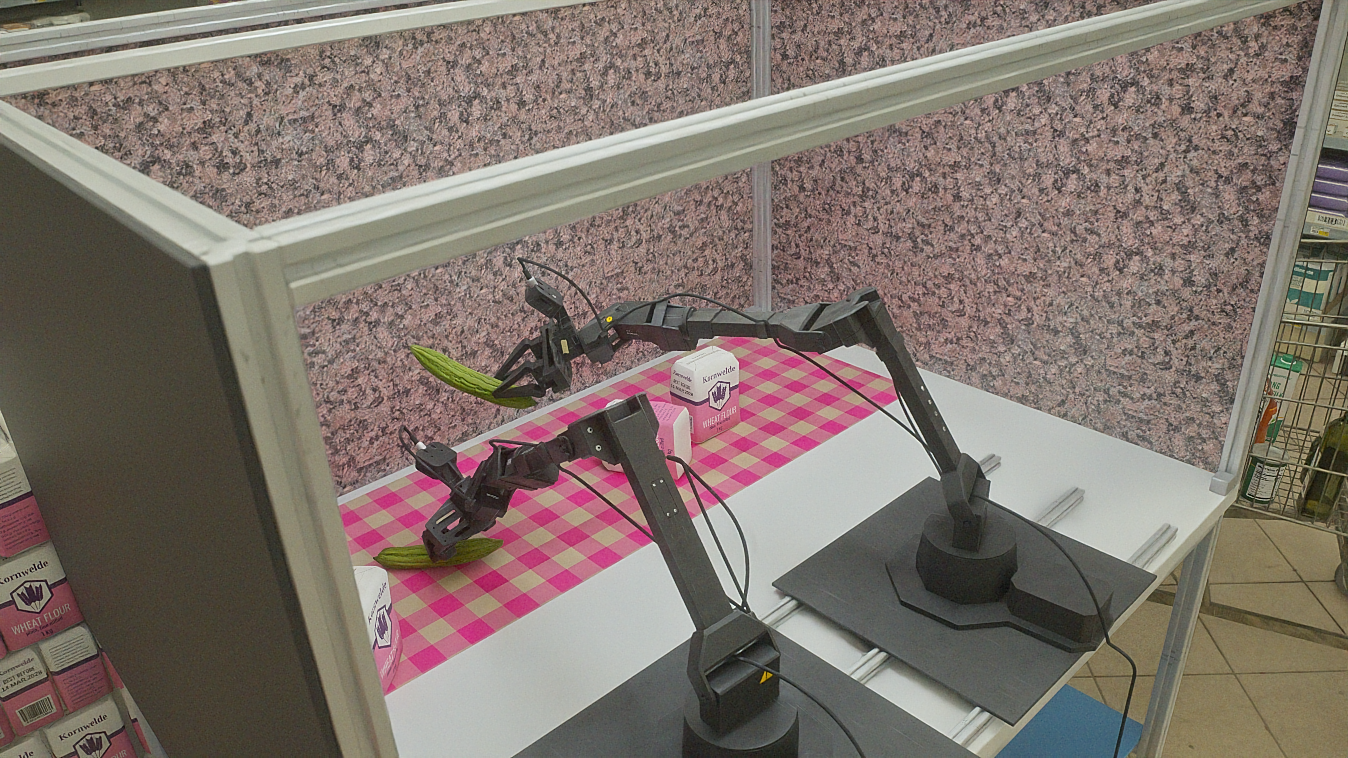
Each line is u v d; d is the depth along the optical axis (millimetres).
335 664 494
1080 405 1797
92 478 825
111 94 1280
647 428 1087
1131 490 1619
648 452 1080
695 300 2164
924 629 1312
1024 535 1483
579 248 1899
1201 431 1644
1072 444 1753
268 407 428
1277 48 1370
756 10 2006
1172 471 1663
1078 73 1593
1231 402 1591
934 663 1256
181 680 845
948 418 1854
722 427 1832
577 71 1771
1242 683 2302
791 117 599
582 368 2000
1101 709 1957
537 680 1297
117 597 998
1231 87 1432
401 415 1742
